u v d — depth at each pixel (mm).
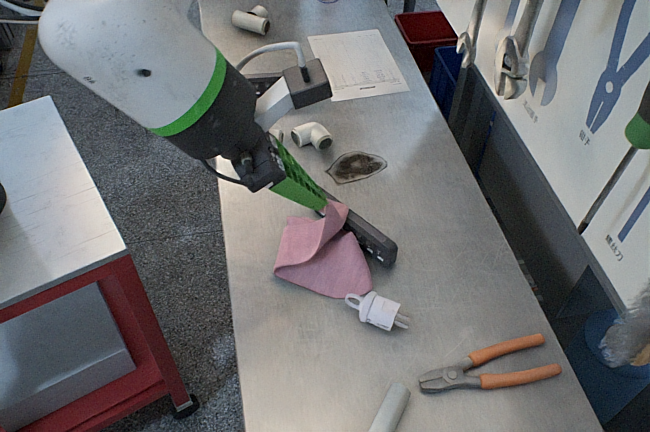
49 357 1208
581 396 671
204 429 1434
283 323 728
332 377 681
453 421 649
